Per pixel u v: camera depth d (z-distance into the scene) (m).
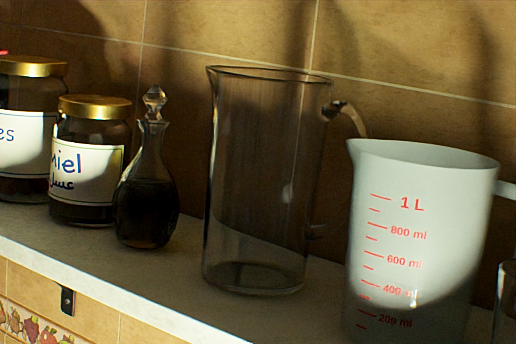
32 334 1.260
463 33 0.806
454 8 0.810
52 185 0.942
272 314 0.740
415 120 0.844
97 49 1.126
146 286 0.775
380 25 0.862
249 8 0.964
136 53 1.080
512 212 0.786
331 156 0.909
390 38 0.856
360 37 0.877
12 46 1.244
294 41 0.929
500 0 0.780
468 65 0.805
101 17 1.118
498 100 0.788
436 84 0.827
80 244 0.875
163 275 0.810
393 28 0.853
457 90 0.814
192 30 1.019
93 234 0.916
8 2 1.245
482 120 0.800
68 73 1.166
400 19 0.847
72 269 0.804
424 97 0.837
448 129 0.823
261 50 0.957
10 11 1.243
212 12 0.998
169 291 0.769
